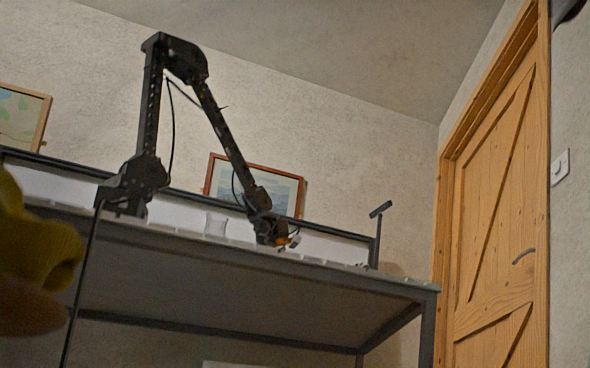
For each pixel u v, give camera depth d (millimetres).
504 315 1686
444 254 2355
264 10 1962
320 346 2008
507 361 1650
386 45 2100
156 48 1056
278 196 2169
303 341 1980
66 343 823
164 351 1883
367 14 1952
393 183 2435
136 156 996
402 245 2393
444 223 2401
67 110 1894
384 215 2382
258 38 2103
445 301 2308
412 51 2124
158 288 1364
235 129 2154
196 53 1131
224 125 1228
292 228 2087
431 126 2594
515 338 1590
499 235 1856
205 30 2077
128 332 1844
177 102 2072
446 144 2374
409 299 1225
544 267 1281
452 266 2314
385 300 1350
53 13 1936
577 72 1267
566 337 1163
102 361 1793
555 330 1215
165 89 2061
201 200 1913
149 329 1875
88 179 1772
